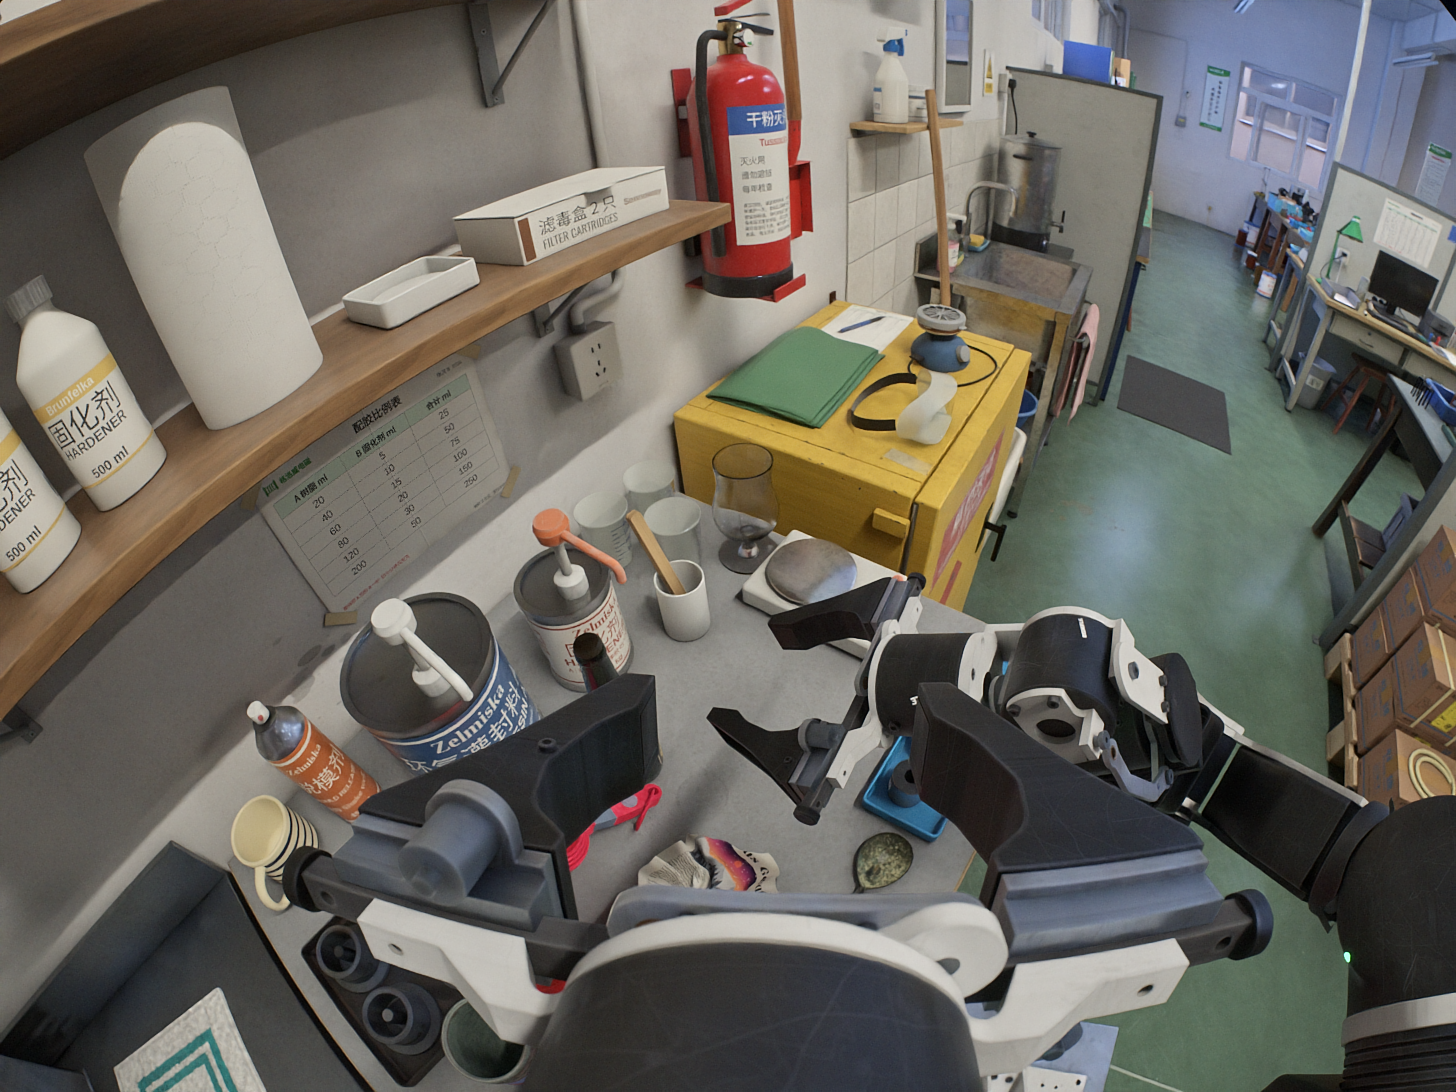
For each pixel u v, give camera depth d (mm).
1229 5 3654
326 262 460
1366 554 1395
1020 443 1671
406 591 704
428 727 488
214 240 261
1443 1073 64
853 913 64
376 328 421
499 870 88
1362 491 1965
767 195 729
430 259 476
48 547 239
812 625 393
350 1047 411
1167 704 241
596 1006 52
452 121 488
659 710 698
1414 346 1678
